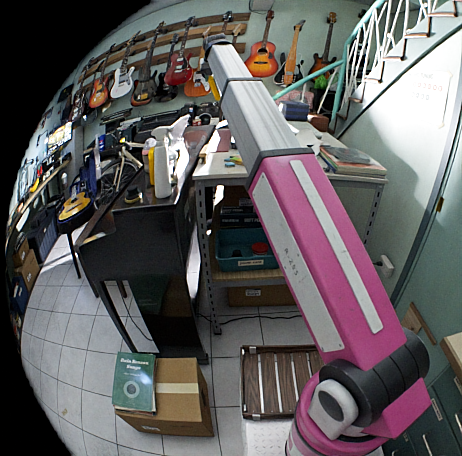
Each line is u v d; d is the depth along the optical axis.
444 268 1.071
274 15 1.882
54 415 0.521
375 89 1.407
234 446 0.969
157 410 0.795
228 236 1.404
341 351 0.373
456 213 0.972
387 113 1.372
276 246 0.441
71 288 1.417
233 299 1.622
